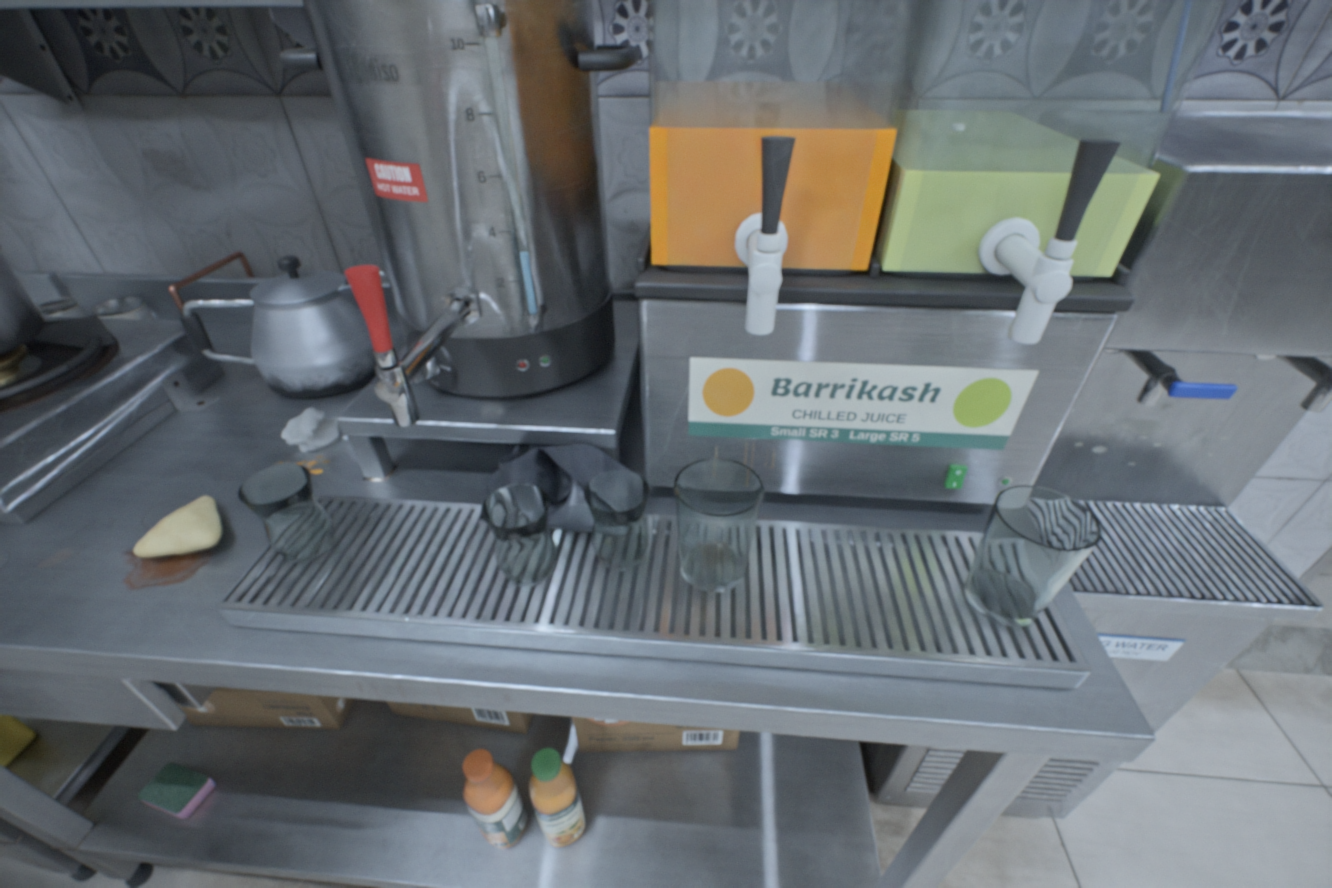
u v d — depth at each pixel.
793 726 0.469
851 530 0.568
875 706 0.455
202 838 1.000
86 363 0.721
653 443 0.589
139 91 0.859
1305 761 1.286
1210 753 1.301
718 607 0.526
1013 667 0.453
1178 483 0.819
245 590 0.515
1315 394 0.622
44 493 0.636
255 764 1.097
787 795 1.049
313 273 0.799
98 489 0.663
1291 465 1.081
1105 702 0.457
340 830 1.009
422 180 0.501
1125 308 0.462
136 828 1.013
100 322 0.740
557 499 0.591
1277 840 1.167
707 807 1.034
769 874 0.955
